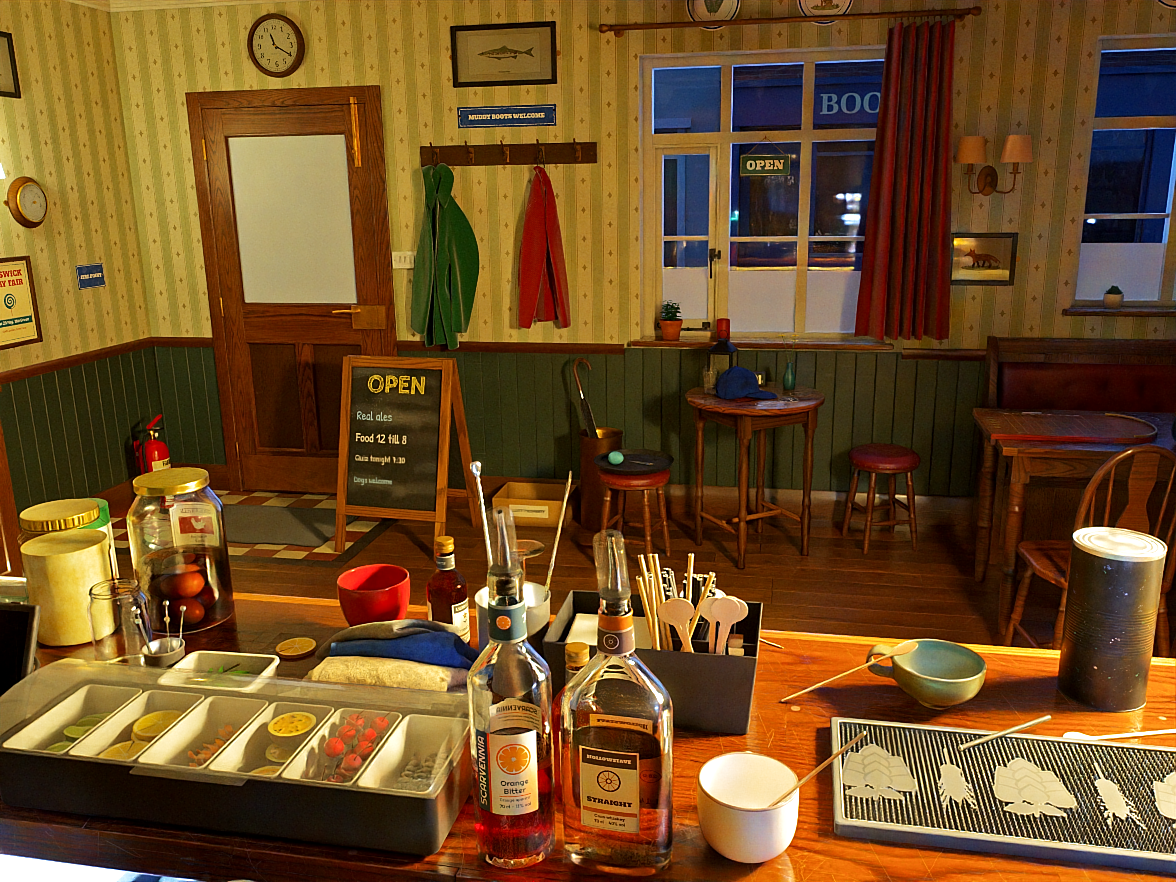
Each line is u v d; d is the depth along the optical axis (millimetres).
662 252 4957
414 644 1215
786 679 1273
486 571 4377
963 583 4165
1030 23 4270
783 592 4102
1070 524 4293
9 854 1024
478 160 4867
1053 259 4485
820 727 1160
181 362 5492
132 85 5144
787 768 953
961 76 4373
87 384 5001
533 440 5198
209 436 5574
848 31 4417
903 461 4398
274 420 5462
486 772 901
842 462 4905
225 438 5537
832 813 1001
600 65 4662
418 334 5176
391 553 4612
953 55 4188
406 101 4884
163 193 5261
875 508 4705
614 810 897
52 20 4684
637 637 1214
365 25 4831
